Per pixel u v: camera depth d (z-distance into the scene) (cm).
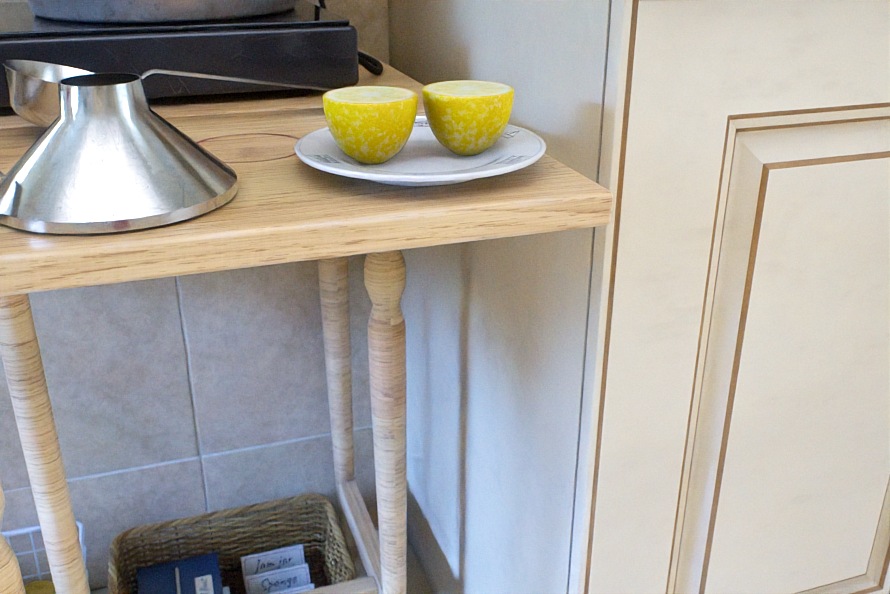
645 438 71.7
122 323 113.4
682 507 76.7
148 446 121.3
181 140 48.9
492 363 89.1
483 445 95.3
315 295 120.7
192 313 116.0
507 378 85.5
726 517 78.7
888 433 81.5
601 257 64.1
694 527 79.0
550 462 78.0
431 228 48.6
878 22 63.3
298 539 129.7
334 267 112.8
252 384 122.8
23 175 46.0
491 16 77.5
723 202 65.5
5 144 61.8
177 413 120.8
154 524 122.2
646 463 72.8
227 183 49.4
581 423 71.1
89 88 45.7
